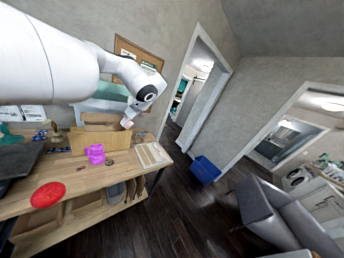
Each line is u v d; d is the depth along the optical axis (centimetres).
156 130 140.1
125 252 79.3
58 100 12.5
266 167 351.1
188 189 159.6
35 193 31.2
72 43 11.7
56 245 70.1
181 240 98.4
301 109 269.3
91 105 46.1
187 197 146.0
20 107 54.8
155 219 108.2
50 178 42.6
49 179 42.1
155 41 74.8
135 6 57.2
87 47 15.2
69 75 11.4
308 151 261.0
